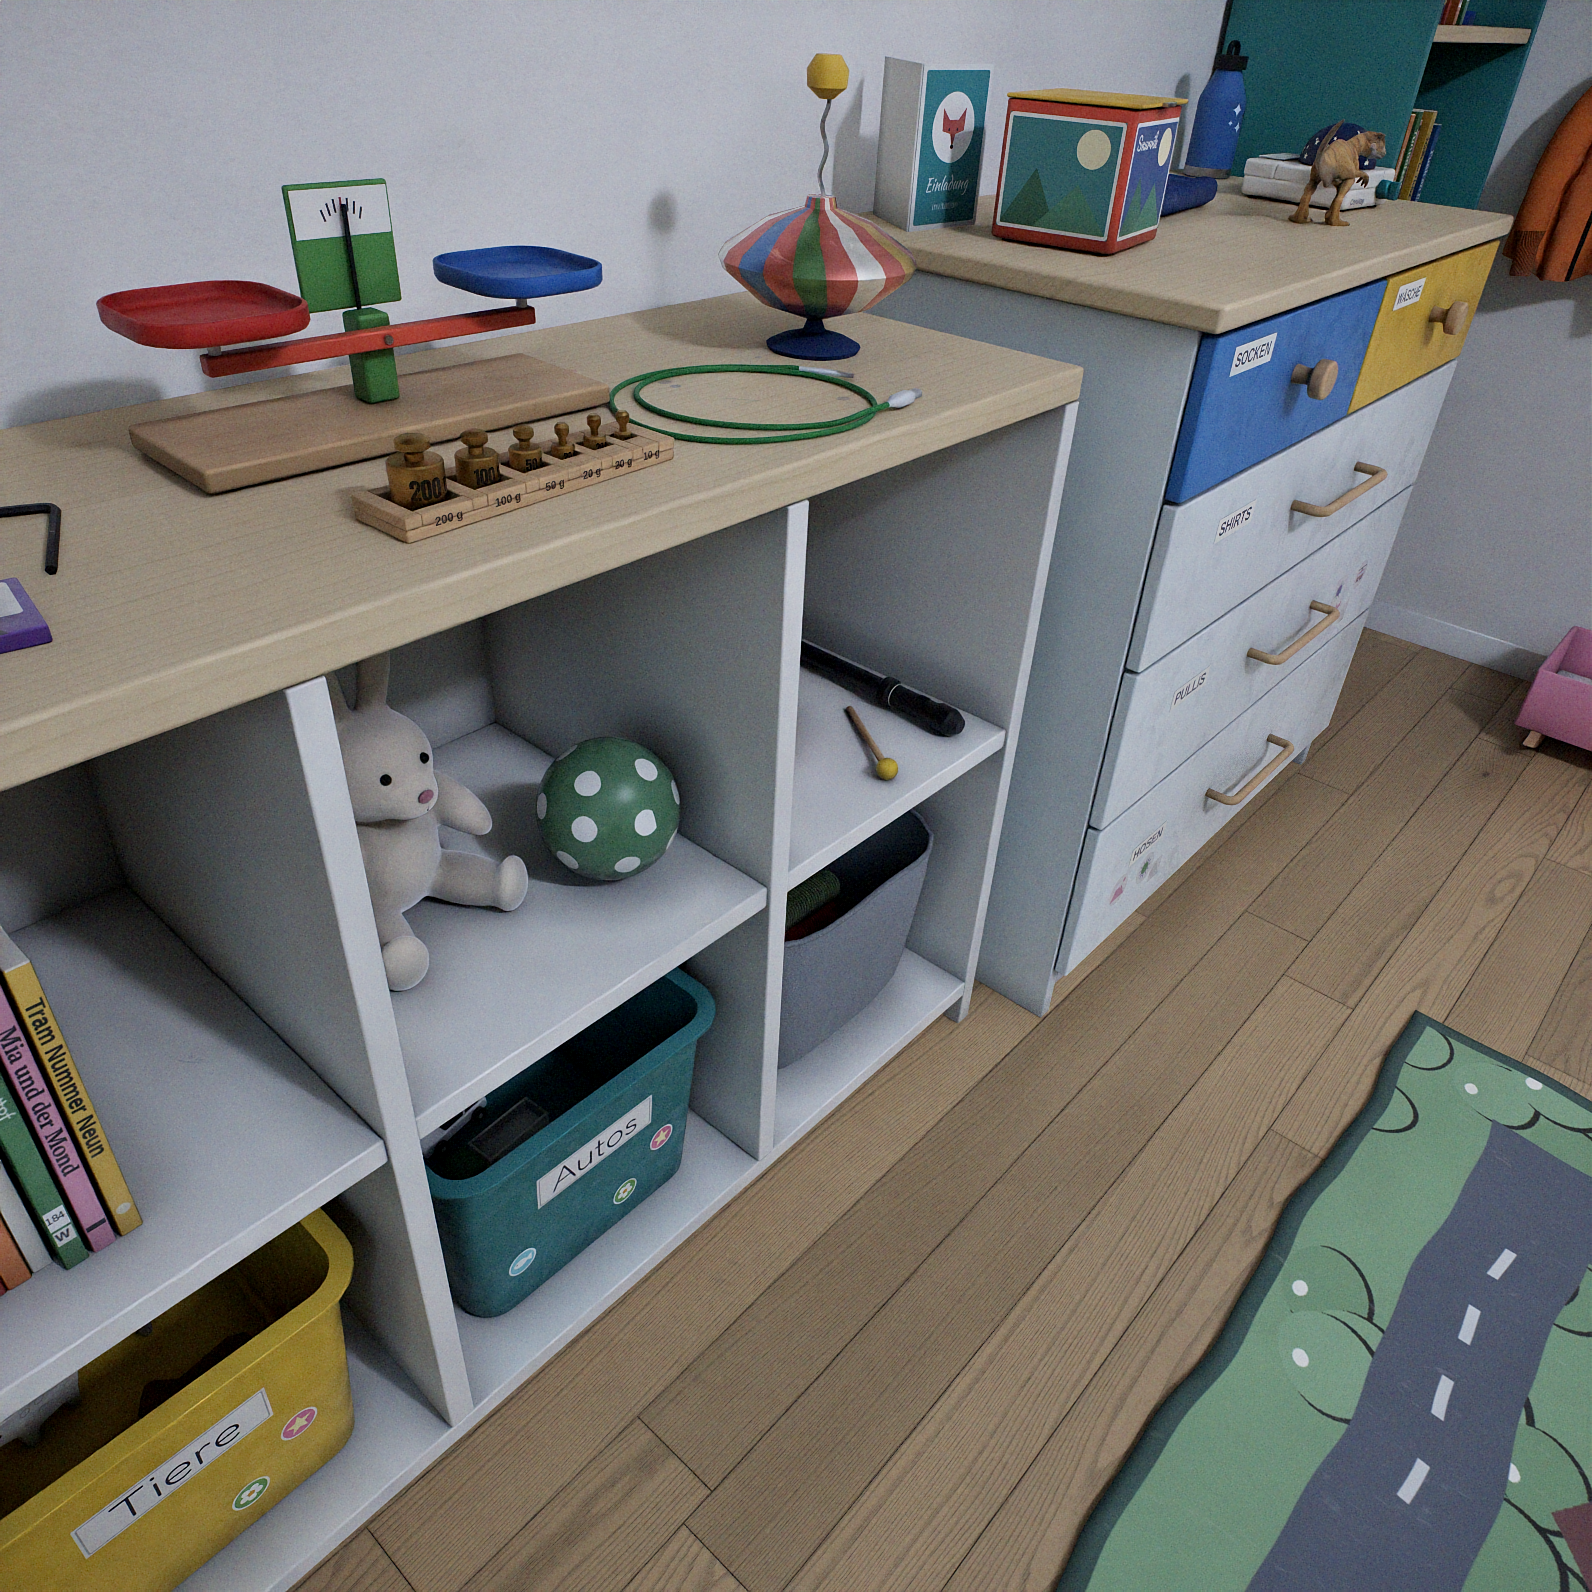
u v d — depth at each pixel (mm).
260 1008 849
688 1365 1105
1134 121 1085
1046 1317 1163
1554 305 2071
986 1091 1397
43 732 501
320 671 590
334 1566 953
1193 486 1113
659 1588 951
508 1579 952
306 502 701
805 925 1341
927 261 1165
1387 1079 1434
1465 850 1850
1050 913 1417
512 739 1180
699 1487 1016
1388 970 1609
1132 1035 1485
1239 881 1756
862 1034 1365
